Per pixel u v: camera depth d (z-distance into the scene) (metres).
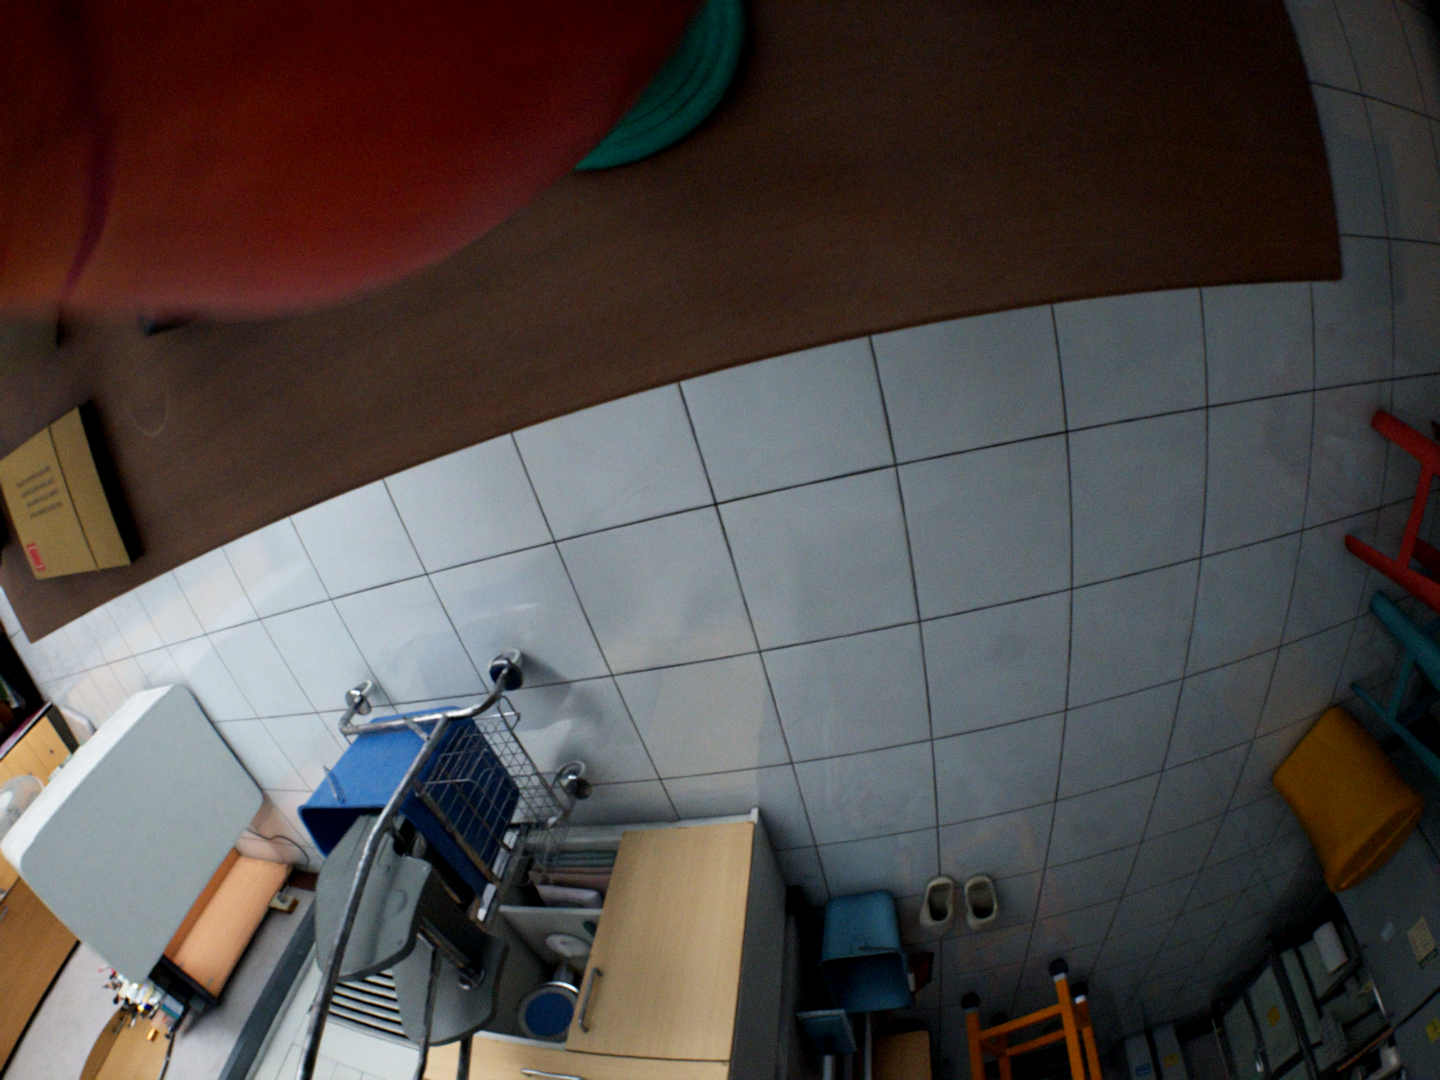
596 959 1.083
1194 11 0.114
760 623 1.137
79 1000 1.302
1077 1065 1.280
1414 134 0.398
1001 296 0.190
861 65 0.158
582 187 0.190
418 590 1.205
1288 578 0.932
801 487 1.006
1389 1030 0.691
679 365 0.218
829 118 0.170
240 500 0.271
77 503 0.278
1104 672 1.097
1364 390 0.714
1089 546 0.980
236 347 0.231
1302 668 1.022
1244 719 1.110
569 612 1.179
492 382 0.229
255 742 1.594
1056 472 0.929
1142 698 1.115
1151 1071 1.854
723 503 1.036
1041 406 0.883
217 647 1.414
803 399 0.937
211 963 1.518
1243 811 1.257
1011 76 0.150
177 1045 1.199
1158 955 1.657
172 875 1.263
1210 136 0.140
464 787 1.093
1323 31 0.390
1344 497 0.823
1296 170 0.133
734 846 1.266
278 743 1.566
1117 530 0.957
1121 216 0.166
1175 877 1.410
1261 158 0.137
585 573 1.133
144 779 1.281
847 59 0.158
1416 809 0.709
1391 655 0.957
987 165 0.169
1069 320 0.811
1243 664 1.042
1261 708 1.089
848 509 1.013
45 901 0.849
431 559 1.164
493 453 1.042
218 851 1.463
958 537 1.009
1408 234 0.523
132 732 1.284
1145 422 0.860
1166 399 0.834
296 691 1.429
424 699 1.354
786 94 0.167
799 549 1.058
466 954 0.866
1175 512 0.921
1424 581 0.616
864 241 0.189
